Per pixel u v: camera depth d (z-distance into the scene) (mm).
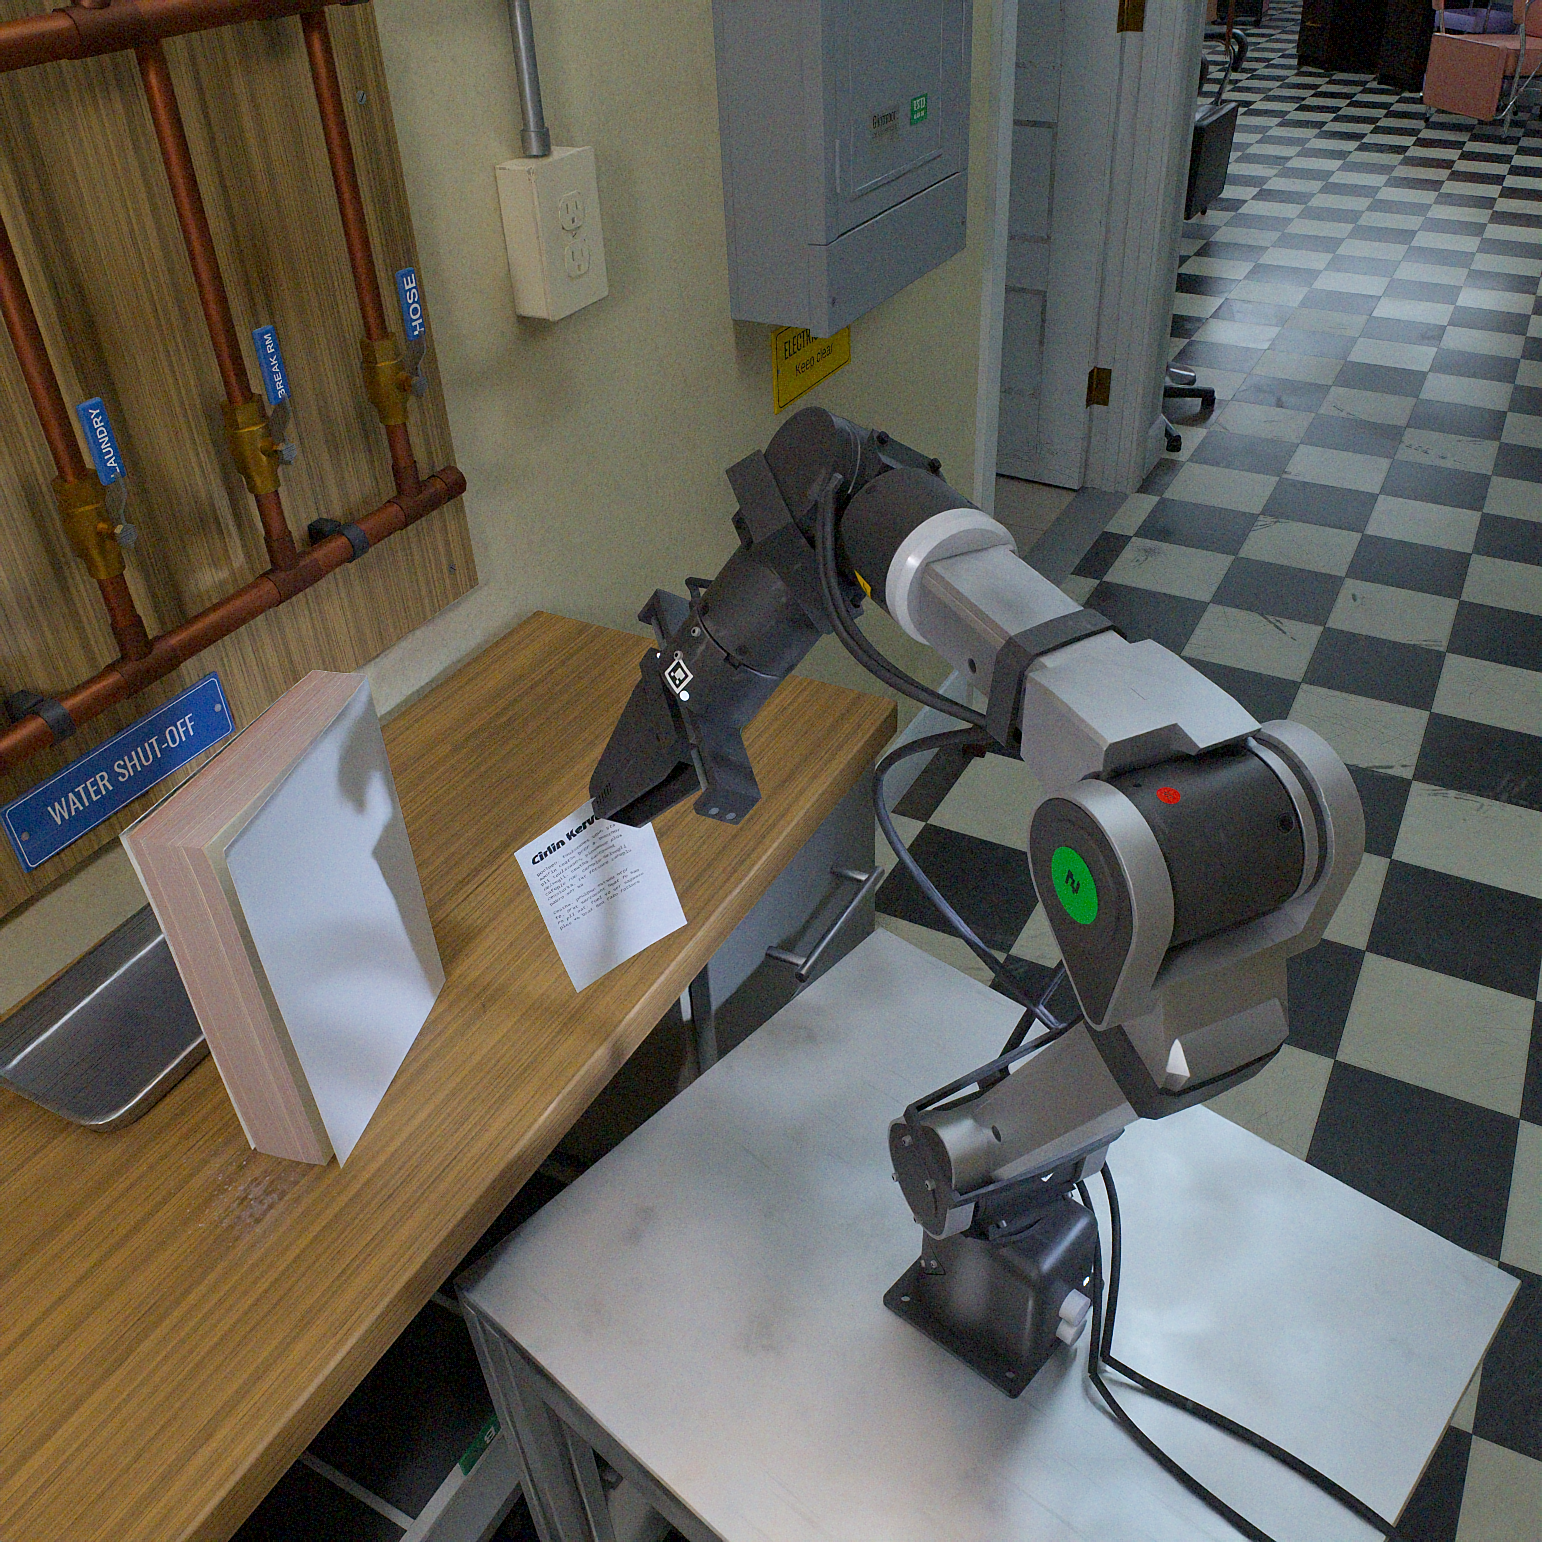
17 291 702
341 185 882
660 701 676
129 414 827
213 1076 802
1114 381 3102
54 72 725
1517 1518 1294
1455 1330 707
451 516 1117
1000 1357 707
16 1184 741
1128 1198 789
